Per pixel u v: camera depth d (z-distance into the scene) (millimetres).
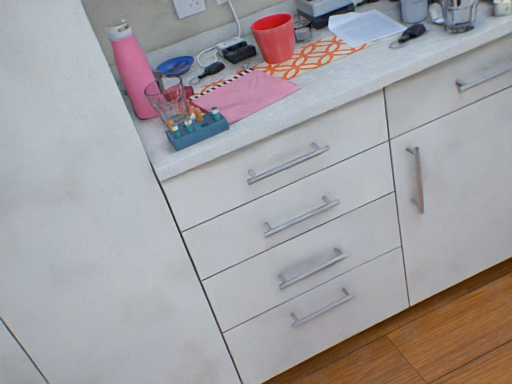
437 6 1348
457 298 1749
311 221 1350
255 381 1546
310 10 1499
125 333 1291
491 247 1667
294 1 1636
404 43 1290
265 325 1458
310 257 1406
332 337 1586
